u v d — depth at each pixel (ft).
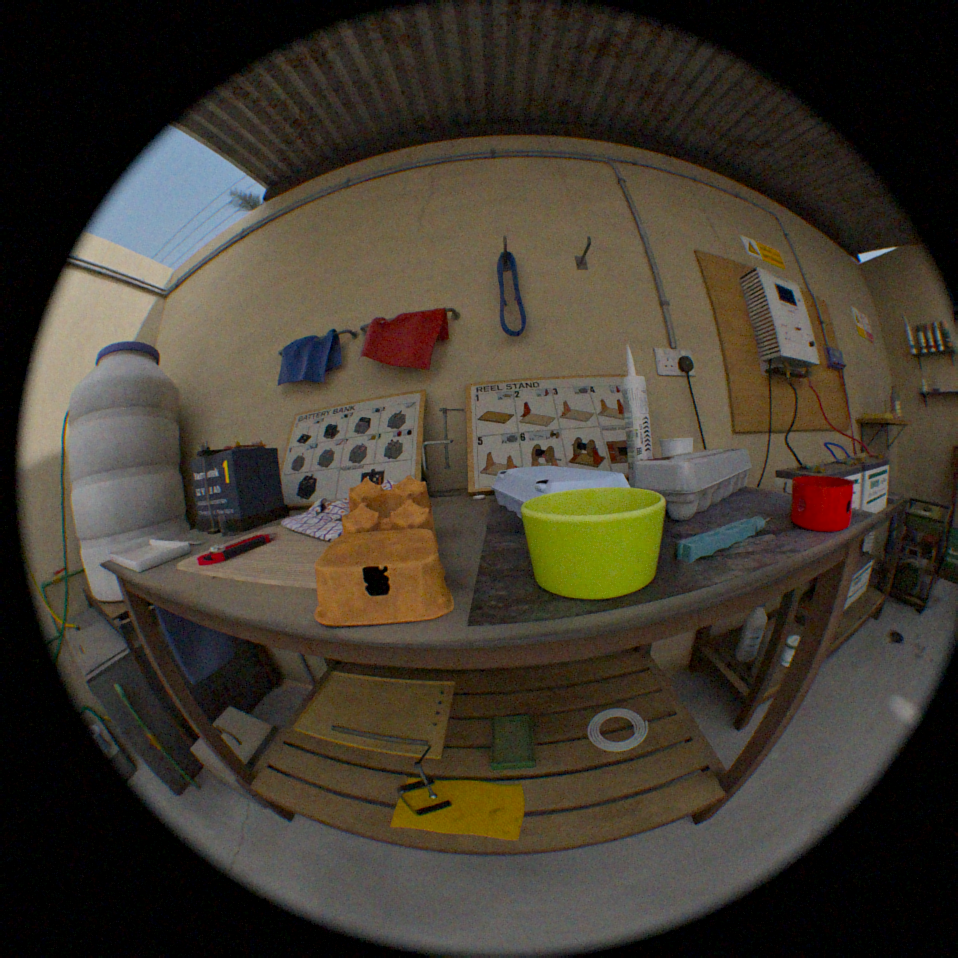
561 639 0.502
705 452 1.392
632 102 1.429
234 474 1.447
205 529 1.468
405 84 1.165
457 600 0.676
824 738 0.855
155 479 1.816
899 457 2.669
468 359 2.709
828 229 2.096
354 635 0.519
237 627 0.637
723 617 0.622
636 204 2.476
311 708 2.006
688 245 2.525
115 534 1.201
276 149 1.490
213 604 0.550
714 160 2.130
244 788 0.876
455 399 2.746
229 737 1.308
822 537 0.571
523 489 1.299
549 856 0.957
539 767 1.537
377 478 2.307
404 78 1.051
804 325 2.156
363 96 1.177
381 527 0.931
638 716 1.856
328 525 1.394
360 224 2.524
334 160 2.233
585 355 2.698
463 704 2.327
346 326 2.667
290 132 1.299
